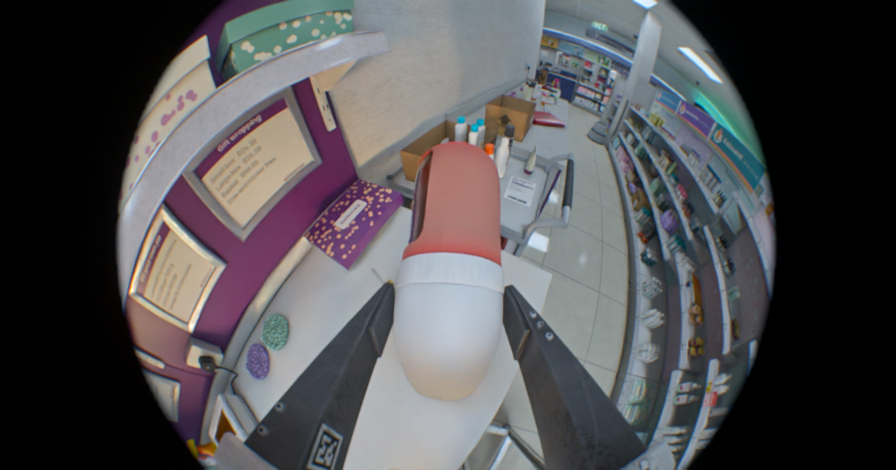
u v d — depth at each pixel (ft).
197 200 0.514
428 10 1.239
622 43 6.464
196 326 0.549
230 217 0.803
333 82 0.906
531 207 2.093
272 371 0.981
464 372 0.225
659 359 2.351
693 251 2.494
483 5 1.770
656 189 4.077
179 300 0.404
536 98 4.856
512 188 2.266
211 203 0.618
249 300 1.123
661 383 1.913
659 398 1.660
